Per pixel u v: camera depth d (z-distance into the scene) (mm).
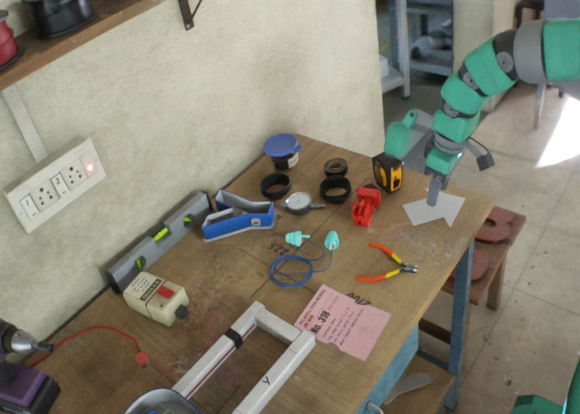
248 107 1278
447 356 1687
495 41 769
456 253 970
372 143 1824
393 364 930
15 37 784
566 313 1713
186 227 1160
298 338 857
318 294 946
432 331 1614
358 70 1619
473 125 910
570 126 2540
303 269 1013
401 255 993
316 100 1491
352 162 1257
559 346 1623
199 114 1159
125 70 975
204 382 851
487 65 779
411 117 968
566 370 1552
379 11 4236
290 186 1208
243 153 1313
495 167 2396
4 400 833
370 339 858
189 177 1191
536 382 1546
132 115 1019
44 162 884
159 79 1045
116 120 992
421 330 1652
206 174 1231
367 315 898
